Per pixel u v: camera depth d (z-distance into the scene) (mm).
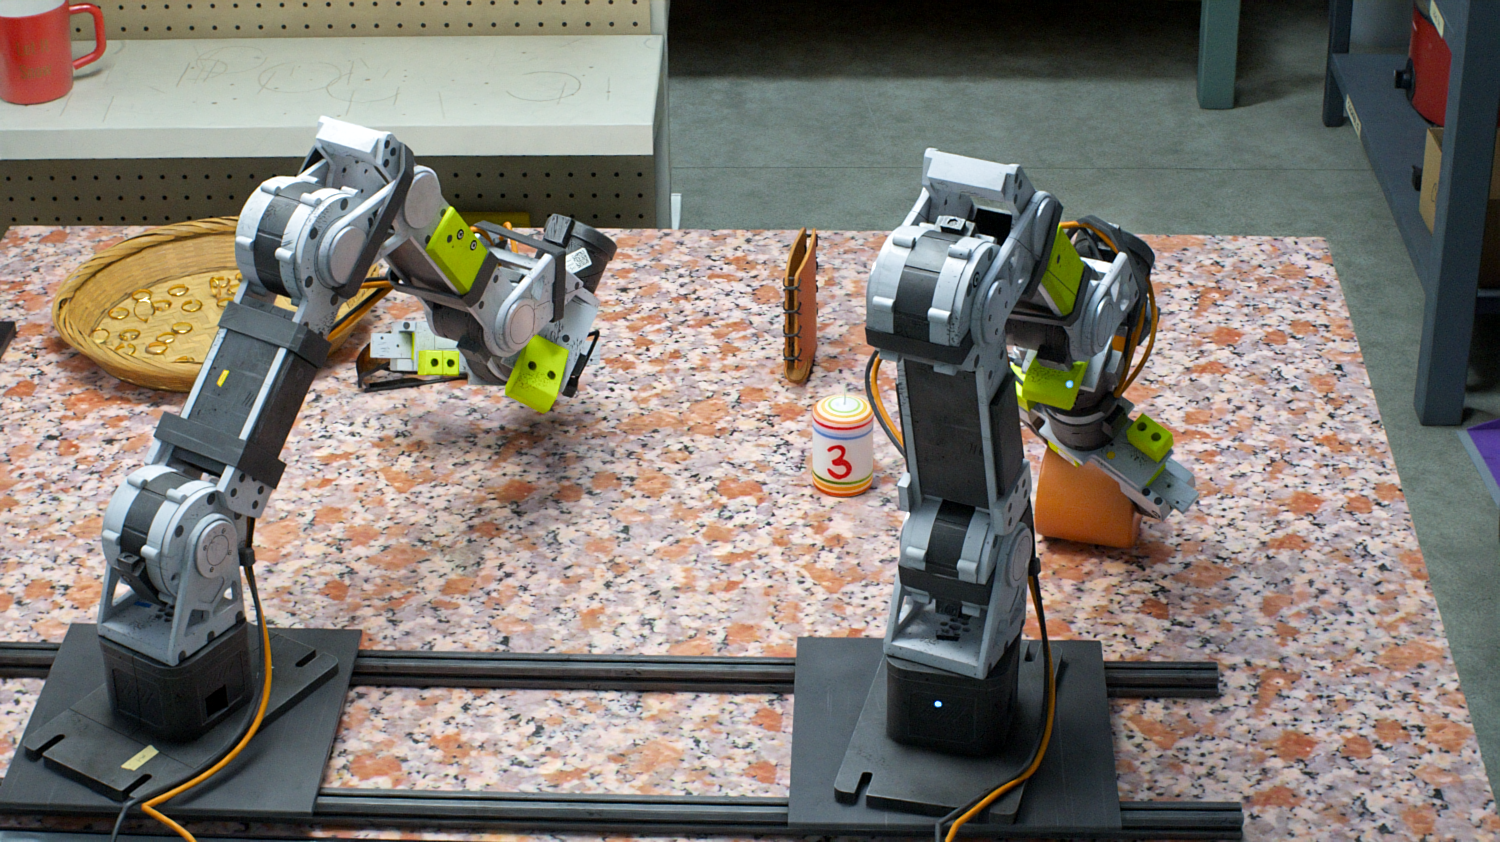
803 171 4740
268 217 1992
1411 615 2192
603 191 3137
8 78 2882
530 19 3039
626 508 2342
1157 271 2714
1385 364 4141
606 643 2169
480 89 2915
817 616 2200
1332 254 4459
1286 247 2758
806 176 4723
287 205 1991
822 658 2103
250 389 1990
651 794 1969
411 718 2085
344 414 2483
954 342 1770
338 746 2054
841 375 2538
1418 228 4220
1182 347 2579
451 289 2156
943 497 1929
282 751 2004
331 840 1962
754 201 4640
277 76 2953
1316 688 2108
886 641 1969
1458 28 3722
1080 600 2216
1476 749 2037
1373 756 2032
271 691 2052
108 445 2438
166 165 3129
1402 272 4403
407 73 2955
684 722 2079
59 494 2367
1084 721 2030
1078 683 2072
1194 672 2093
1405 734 2055
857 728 2009
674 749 2050
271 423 1988
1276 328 2611
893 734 1993
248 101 2896
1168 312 2640
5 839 1961
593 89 2912
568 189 3137
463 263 2133
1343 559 2264
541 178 3131
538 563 2269
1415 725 2064
